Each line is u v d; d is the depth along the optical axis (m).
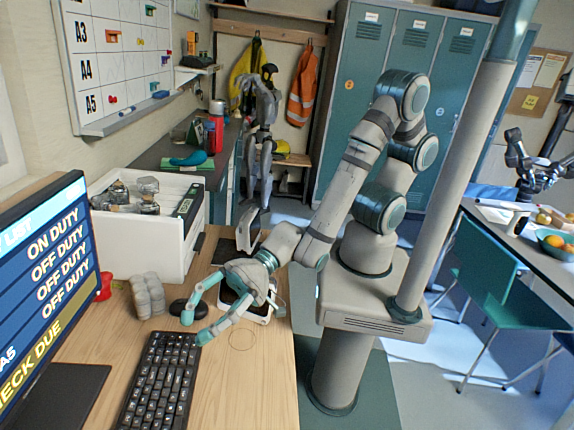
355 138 0.693
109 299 0.911
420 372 1.683
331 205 0.712
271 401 0.709
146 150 1.584
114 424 0.628
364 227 0.885
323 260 0.729
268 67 2.535
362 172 0.694
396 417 1.149
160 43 1.604
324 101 3.016
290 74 3.096
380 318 0.763
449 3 2.613
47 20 0.815
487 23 2.538
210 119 1.619
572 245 1.461
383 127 0.679
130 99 1.316
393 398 1.213
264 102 2.635
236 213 2.982
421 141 0.789
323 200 0.724
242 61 2.834
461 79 2.703
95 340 0.788
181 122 2.173
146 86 1.475
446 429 1.433
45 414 0.616
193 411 0.669
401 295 0.748
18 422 0.598
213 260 1.117
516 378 1.592
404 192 0.851
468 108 0.564
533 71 3.161
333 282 0.839
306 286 2.183
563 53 3.099
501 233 1.646
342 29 2.528
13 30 0.712
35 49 0.783
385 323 0.766
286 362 0.802
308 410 1.131
